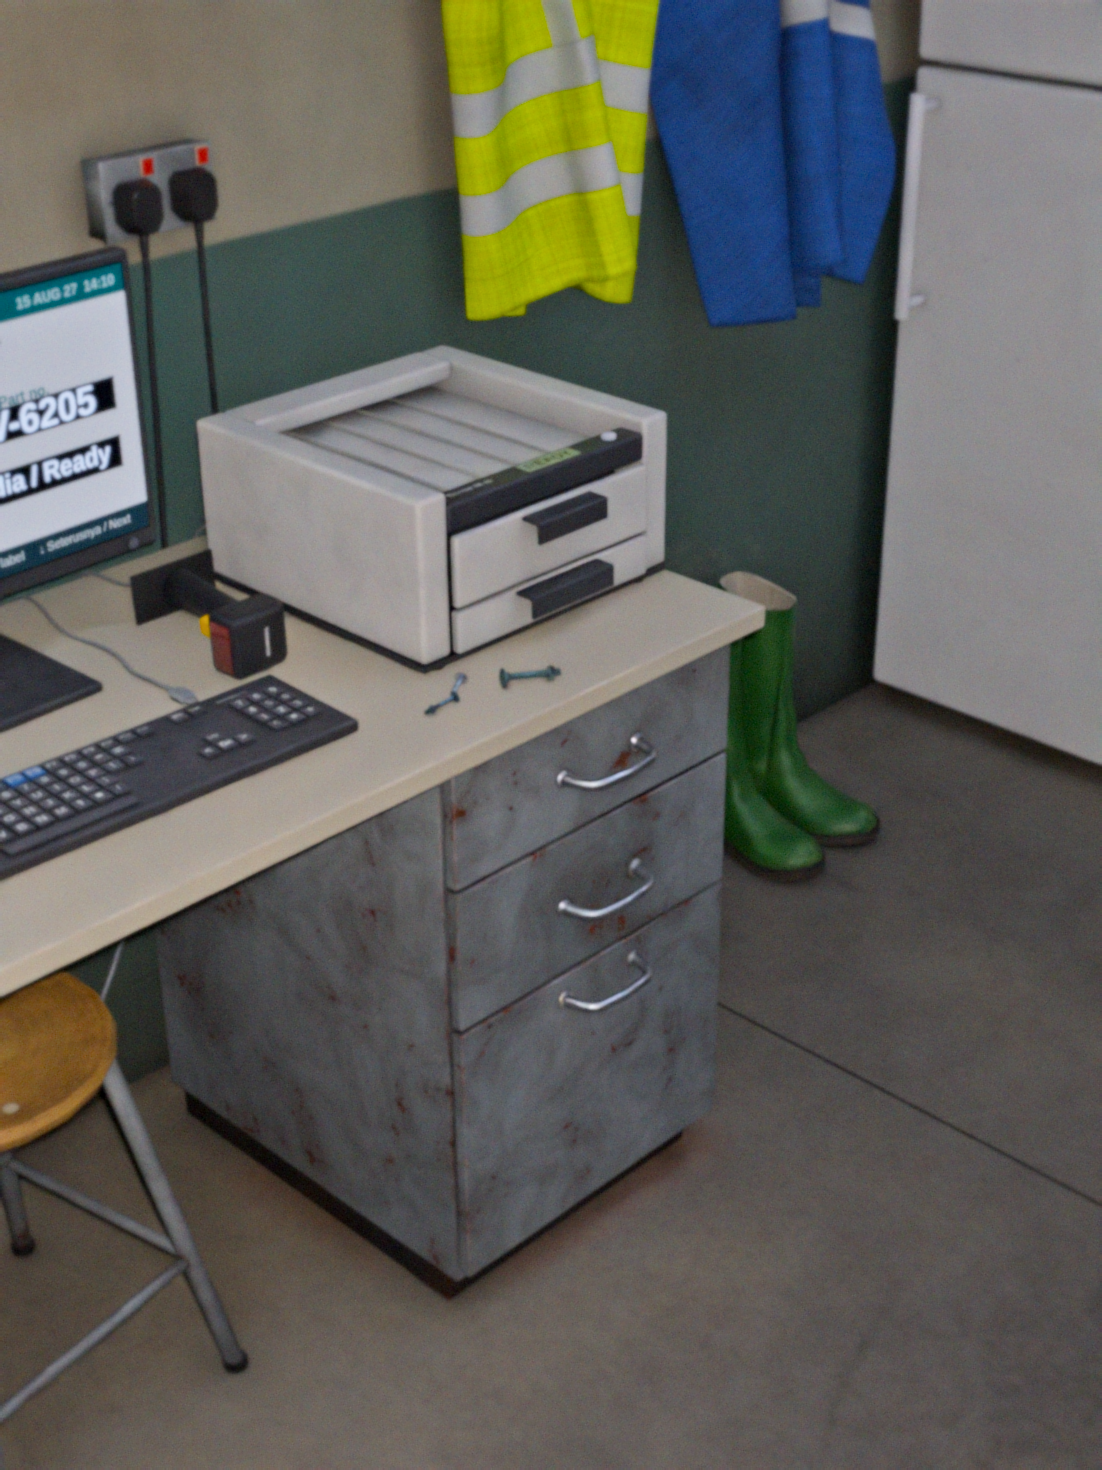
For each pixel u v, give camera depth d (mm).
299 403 2239
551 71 2515
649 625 2183
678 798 2273
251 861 1792
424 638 2050
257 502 2167
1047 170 3044
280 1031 2388
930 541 3433
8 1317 2333
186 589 2170
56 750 1951
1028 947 2966
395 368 2342
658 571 2283
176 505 2447
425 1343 2292
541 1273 2388
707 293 2925
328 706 1988
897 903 3071
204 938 2439
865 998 2859
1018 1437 2166
